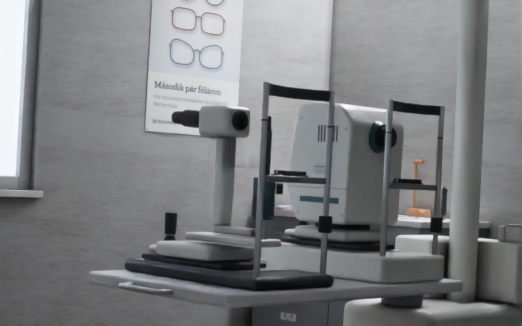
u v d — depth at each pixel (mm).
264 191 2612
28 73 3976
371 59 4927
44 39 3991
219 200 2652
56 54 4030
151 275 2684
